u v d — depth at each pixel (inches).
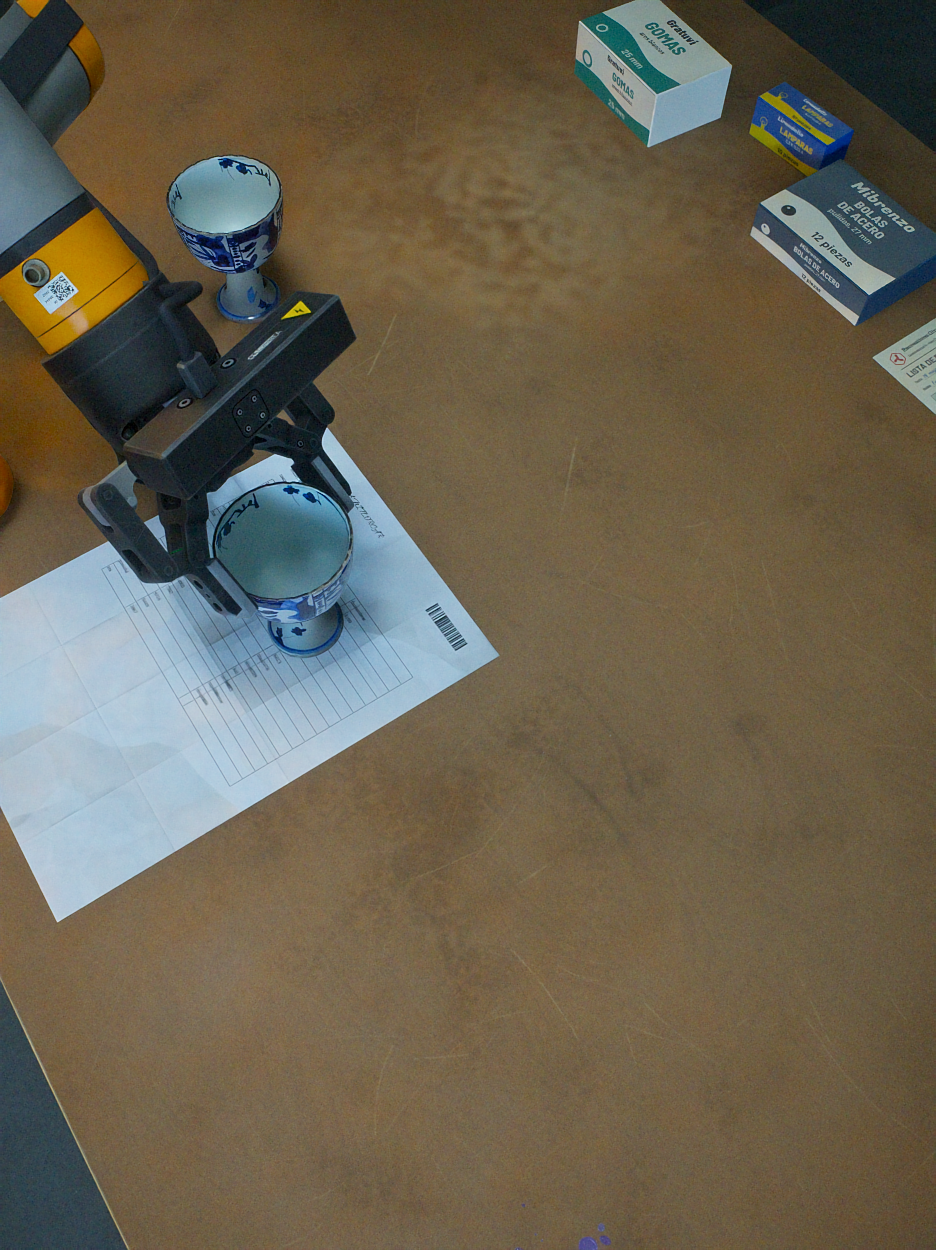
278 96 36.69
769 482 29.47
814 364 31.33
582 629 27.46
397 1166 21.92
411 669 26.92
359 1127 22.25
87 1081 22.64
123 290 20.54
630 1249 21.22
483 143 35.58
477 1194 21.68
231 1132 22.21
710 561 28.35
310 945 23.94
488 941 23.97
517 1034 23.08
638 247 33.43
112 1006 23.34
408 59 37.56
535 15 38.69
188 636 27.34
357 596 27.85
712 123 36.04
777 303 32.39
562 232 33.72
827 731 26.19
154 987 23.52
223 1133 22.20
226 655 27.10
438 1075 22.71
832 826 25.13
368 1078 22.69
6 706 26.48
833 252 31.63
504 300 32.44
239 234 28.40
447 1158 21.99
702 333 31.85
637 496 29.26
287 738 26.10
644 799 25.44
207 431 19.16
